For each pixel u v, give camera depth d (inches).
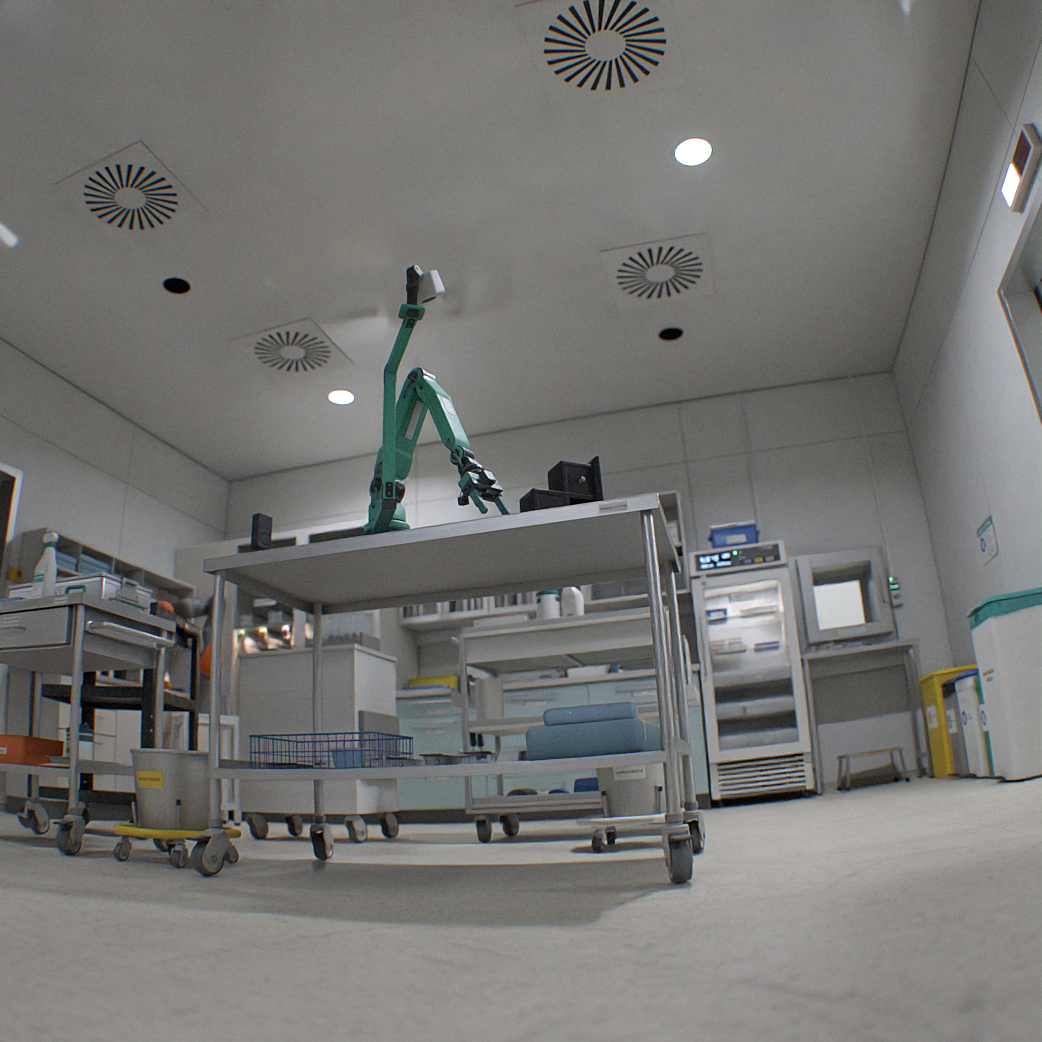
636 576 97.22
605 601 207.29
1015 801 79.37
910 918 35.03
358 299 175.90
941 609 194.94
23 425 177.13
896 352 208.41
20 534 172.84
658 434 232.86
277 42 105.03
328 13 101.09
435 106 122.56
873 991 24.44
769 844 83.61
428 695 202.08
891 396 216.41
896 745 187.91
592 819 97.69
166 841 89.67
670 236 160.13
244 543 229.25
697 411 231.71
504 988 31.81
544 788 187.05
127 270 154.76
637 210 151.84
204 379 203.53
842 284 177.08
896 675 193.44
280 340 188.72
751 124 128.28
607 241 161.30
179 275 159.27
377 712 141.45
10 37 92.03
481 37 108.82
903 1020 20.62
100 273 154.04
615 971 33.75
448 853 105.53
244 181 134.81
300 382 210.15
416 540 78.26
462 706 129.15
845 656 188.01
